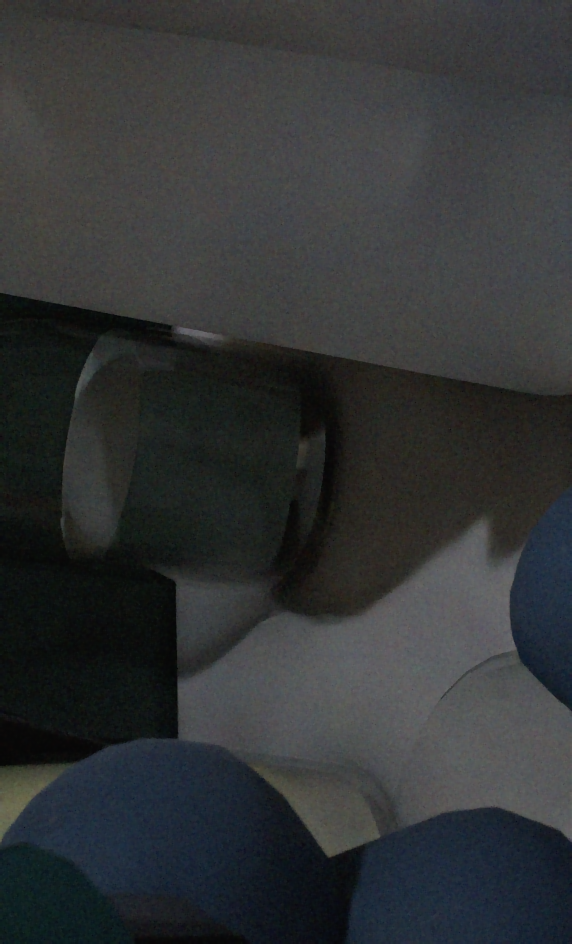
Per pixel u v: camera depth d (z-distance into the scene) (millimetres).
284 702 486
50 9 204
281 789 402
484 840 74
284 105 256
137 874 67
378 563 441
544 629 89
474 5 196
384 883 74
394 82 258
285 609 496
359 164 269
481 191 279
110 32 240
